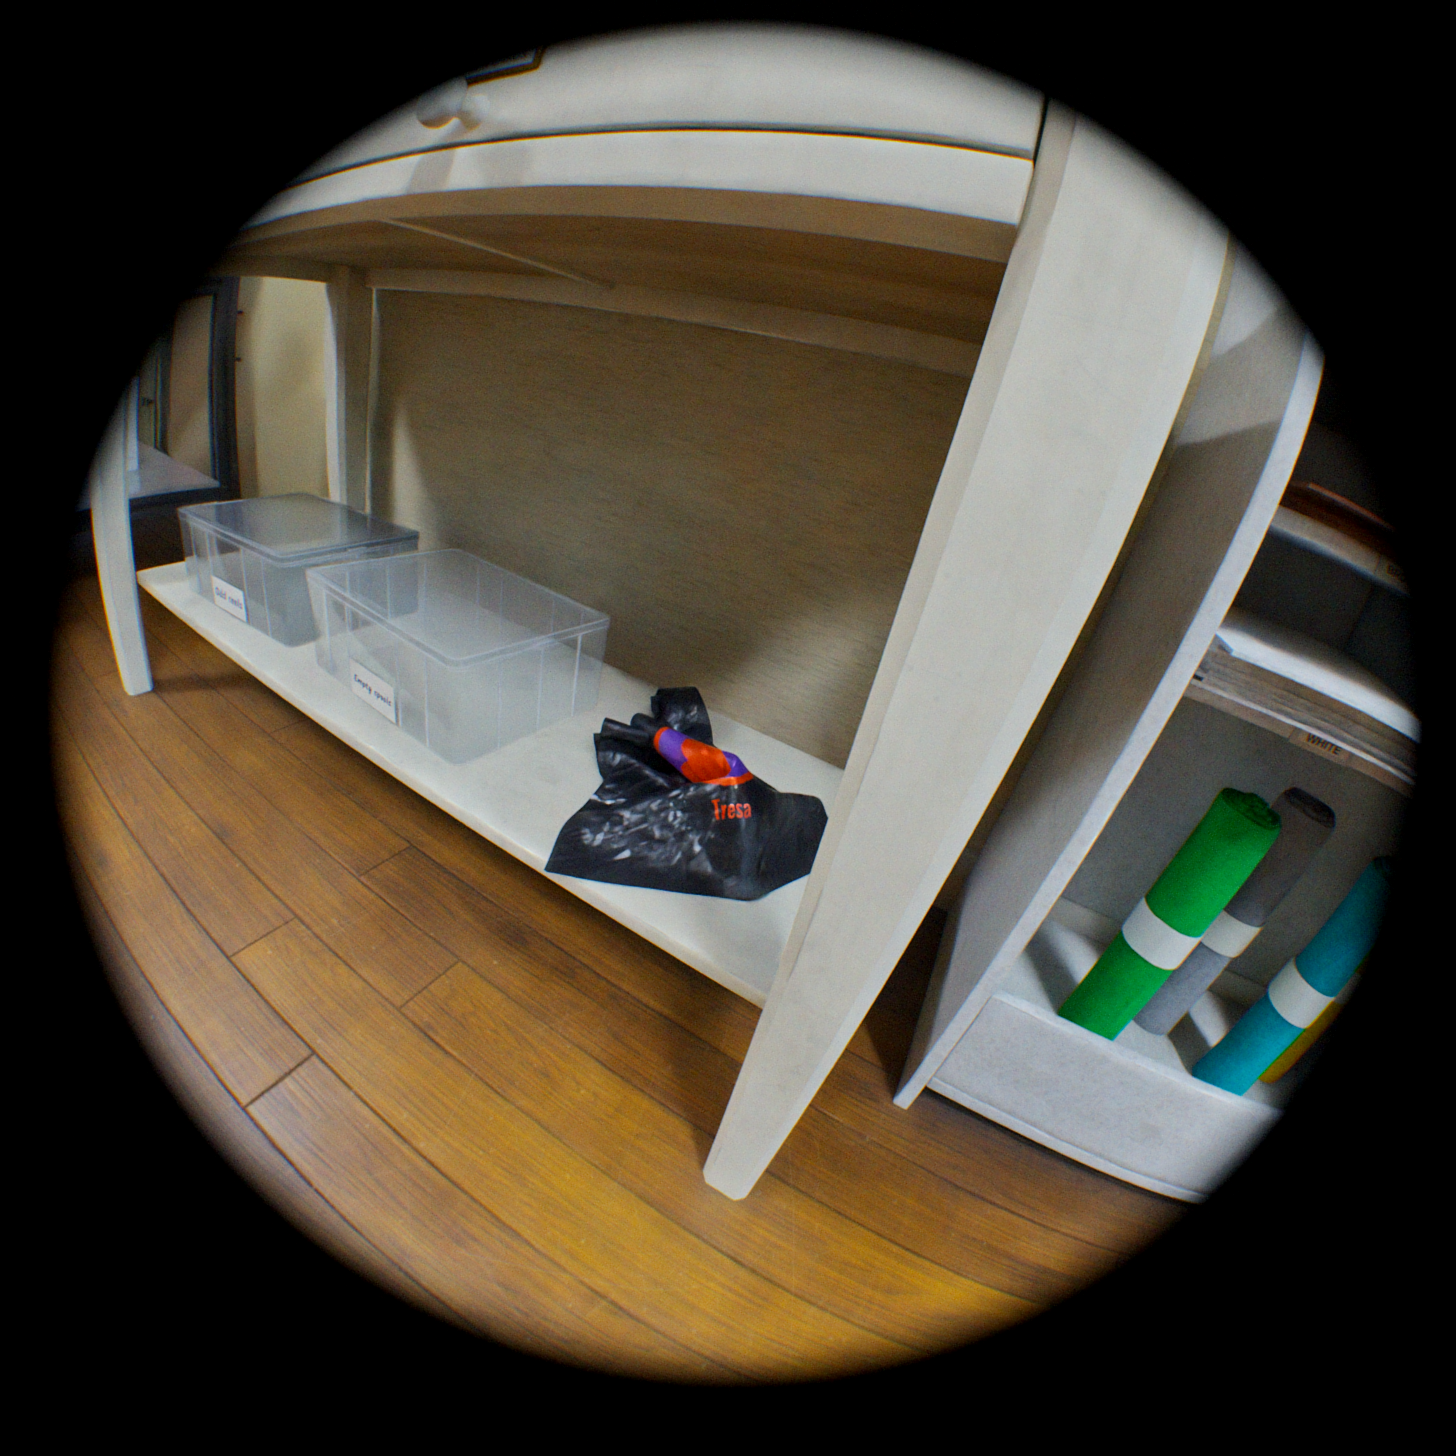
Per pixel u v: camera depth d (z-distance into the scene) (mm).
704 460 814
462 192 271
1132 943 554
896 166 186
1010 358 189
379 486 1145
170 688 903
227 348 1101
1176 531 448
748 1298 405
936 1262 448
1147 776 673
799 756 769
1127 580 576
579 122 228
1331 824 491
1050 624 212
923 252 323
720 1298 402
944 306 444
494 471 992
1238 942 556
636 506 888
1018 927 455
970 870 816
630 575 934
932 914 848
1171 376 172
